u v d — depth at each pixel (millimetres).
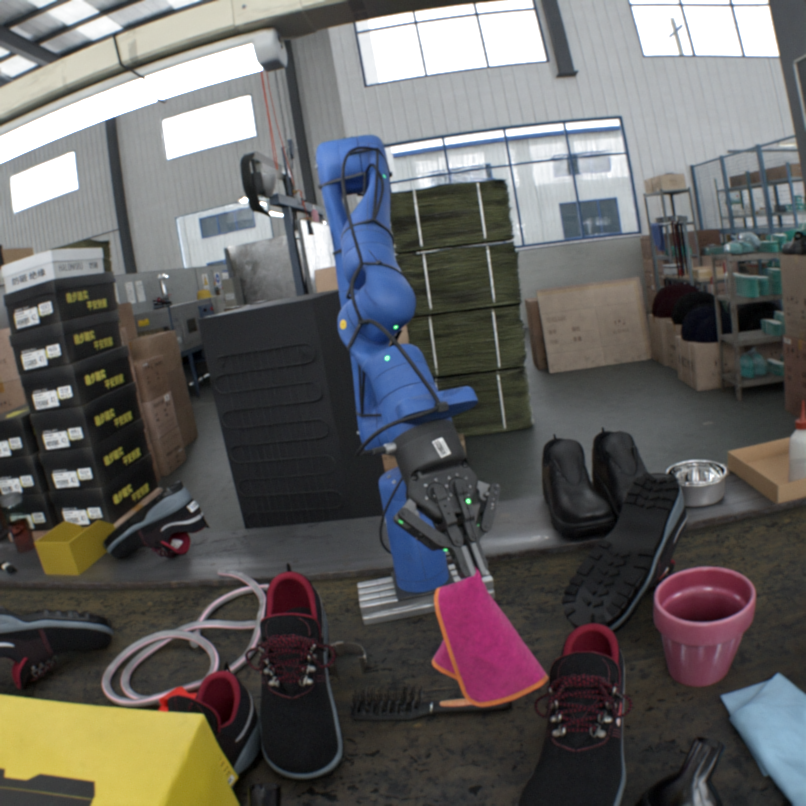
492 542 1269
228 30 747
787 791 484
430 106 9113
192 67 775
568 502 1220
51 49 13585
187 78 785
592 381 5600
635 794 560
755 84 8400
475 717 760
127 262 17854
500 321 4410
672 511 923
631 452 1297
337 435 1970
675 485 939
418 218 4305
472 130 9157
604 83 8752
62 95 803
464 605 634
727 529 1097
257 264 6953
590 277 9472
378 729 767
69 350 1580
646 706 701
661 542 899
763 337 4106
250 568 1325
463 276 4358
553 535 1246
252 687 896
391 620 1041
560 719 595
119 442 1775
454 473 688
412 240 4368
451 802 614
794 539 987
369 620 1035
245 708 721
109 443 1719
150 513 1379
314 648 754
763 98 8423
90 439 1622
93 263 1772
